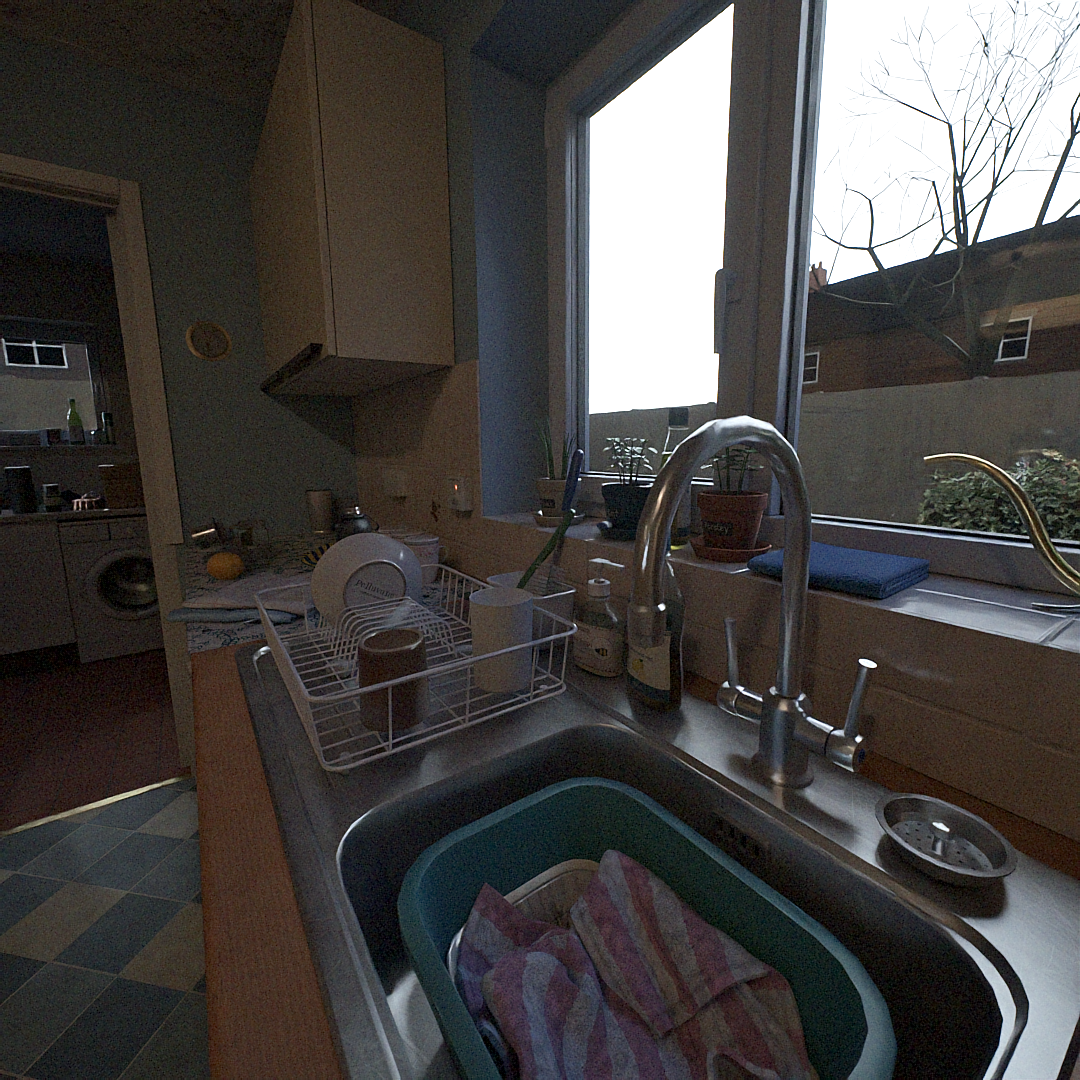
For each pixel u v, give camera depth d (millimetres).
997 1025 305
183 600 1826
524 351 1263
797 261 799
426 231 1209
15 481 2719
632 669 669
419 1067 423
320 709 633
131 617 3037
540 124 1211
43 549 2806
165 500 1749
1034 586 590
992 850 402
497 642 645
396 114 1139
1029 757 450
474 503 1273
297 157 1170
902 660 524
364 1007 309
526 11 996
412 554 877
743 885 442
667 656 627
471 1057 318
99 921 1361
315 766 557
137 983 1202
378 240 1151
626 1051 394
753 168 790
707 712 640
